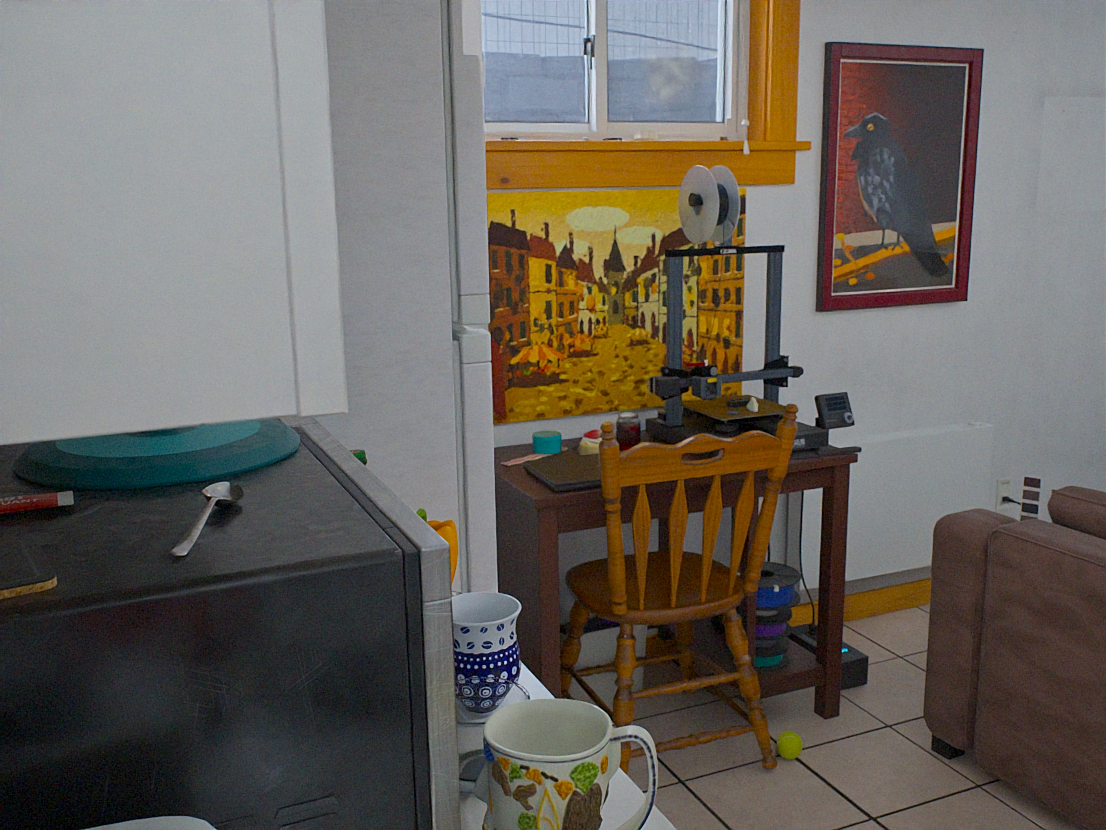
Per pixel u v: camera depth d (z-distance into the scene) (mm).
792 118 3047
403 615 685
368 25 1282
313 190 390
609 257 2894
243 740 655
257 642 647
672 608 2484
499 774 781
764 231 3102
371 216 1327
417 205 1347
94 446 882
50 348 365
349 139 1298
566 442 2889
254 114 378
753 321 3146
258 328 392
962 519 2538
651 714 2909
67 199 359
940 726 2628
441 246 1370
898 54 3141
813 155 3122
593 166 2827
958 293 3408
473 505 1460
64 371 368
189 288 380
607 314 2924
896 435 3374
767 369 2891
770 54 2984
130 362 377
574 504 2441
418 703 701
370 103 1300
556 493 2411
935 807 2456
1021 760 2411
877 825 2391
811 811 2448
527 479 2530
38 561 647
